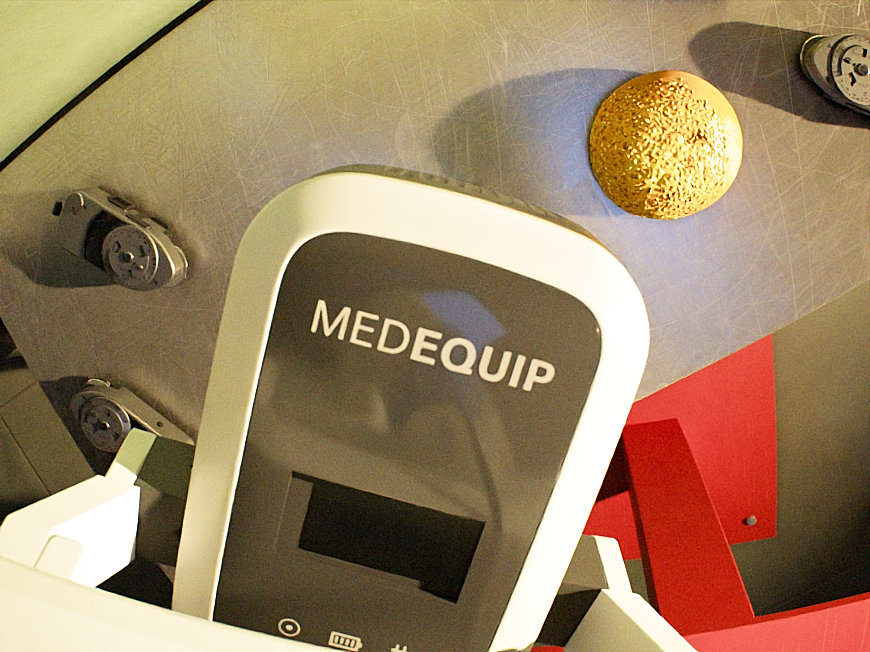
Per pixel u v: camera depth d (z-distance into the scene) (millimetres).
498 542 116
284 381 111
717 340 387
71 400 430
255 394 112
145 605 90
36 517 104
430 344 109
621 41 354
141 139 405
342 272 107
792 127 351
